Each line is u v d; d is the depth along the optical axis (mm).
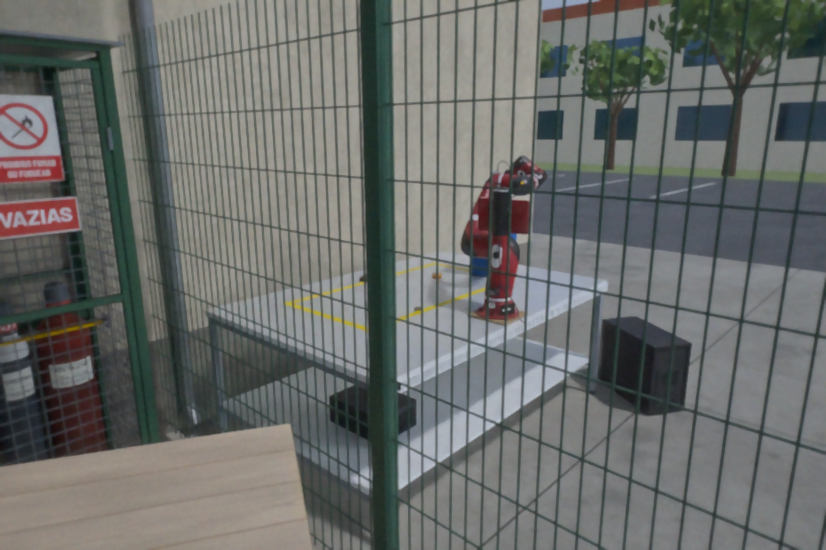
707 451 2922
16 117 1851
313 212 3601
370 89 1496
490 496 2570
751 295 5628
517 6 1190
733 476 2713
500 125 4909
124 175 2121
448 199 4558
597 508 2487
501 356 3564
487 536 2319
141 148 2781
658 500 2540
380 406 1708
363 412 2591
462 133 4552
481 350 2426
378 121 1498
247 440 1623
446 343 2407
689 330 4664
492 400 2987
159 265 2938
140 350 2272
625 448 2951
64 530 1265
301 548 1204
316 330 2572
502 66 4794
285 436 1642
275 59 3233
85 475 1465
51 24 2435
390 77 1476
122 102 2686
